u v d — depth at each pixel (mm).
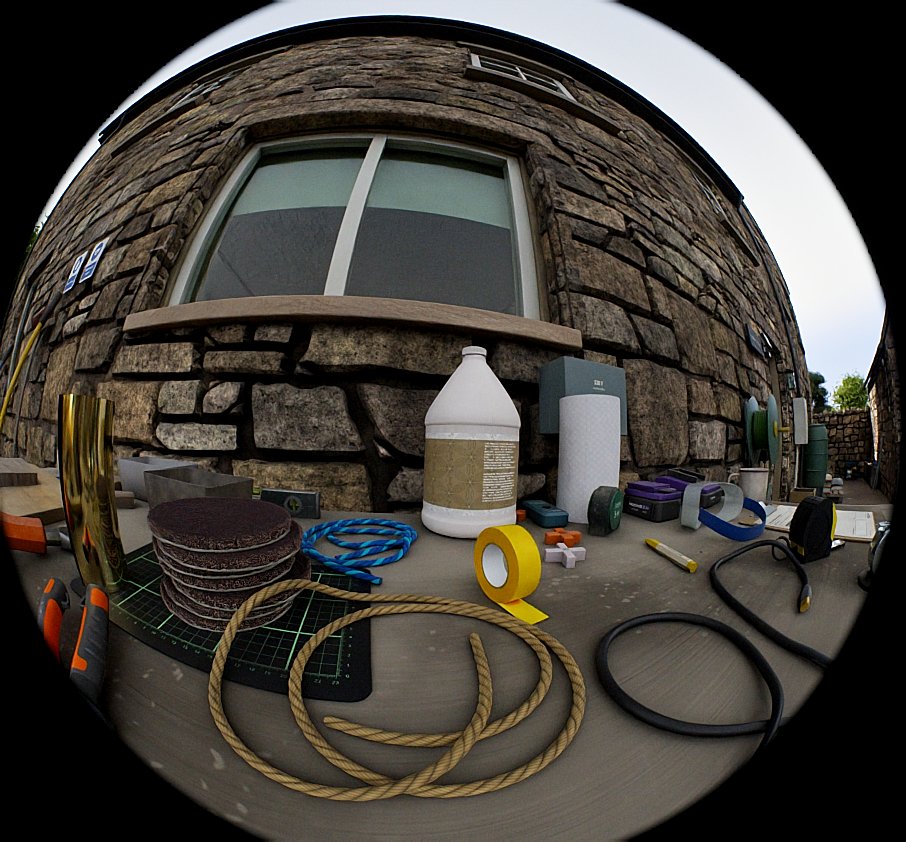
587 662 119
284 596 148
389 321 606
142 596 97
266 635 126
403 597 208
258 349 598
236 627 105
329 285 729
